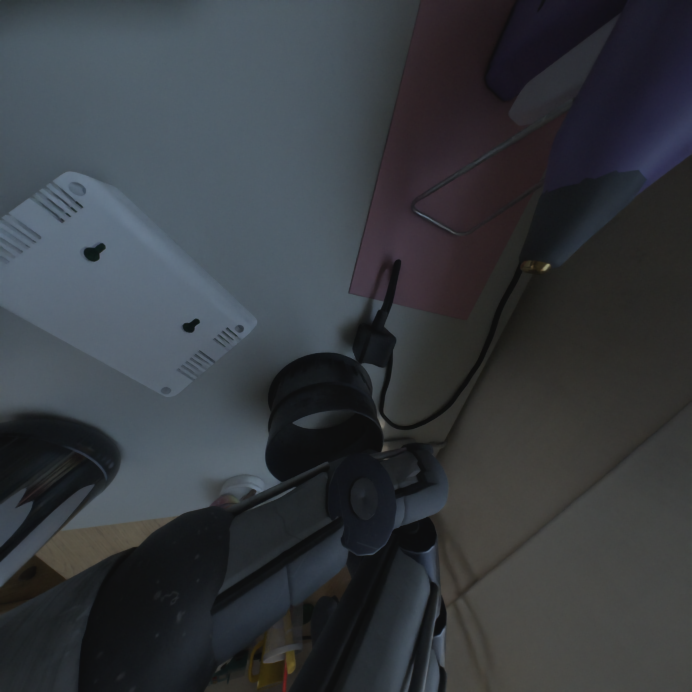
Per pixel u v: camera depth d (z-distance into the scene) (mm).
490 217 120
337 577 506
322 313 161
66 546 258
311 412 122
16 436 136
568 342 173
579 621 144
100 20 83
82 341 109
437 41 102
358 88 106
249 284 141
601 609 134
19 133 93
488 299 184
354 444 187
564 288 178
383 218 136
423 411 242
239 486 223
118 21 84
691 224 118
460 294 174
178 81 95
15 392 146
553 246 63
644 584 118
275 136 109
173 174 109
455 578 277
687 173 120
